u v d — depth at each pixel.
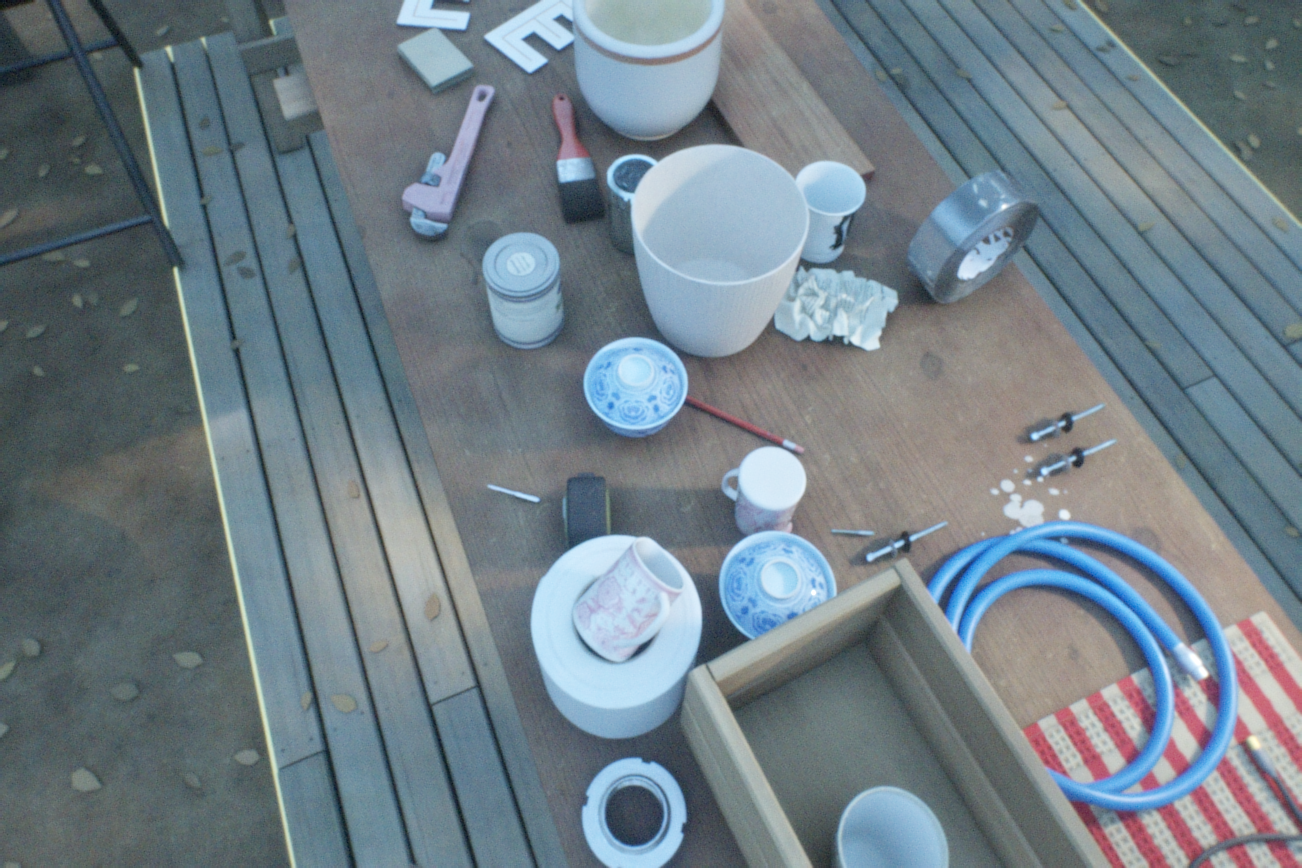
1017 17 2.609
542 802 1.583
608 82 1.159
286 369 2.025
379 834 1.556
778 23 1.389
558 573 0.846
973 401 1.065
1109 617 0.940
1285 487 1.890
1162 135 2.385
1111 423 1.052
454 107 1.296
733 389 1.071
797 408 1.059
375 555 1.802
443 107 1.296
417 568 1.789
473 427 1.043
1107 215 2.249
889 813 0.755
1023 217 1.052
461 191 1.219
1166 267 2.171
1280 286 2.146
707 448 1.032
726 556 0.969
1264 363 2.039
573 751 0.871
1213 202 2.272
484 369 1.082
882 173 1.240
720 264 1.155
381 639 1.720
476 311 1.123
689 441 1.036
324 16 1.390
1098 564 0.951
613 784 0.840
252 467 1.895
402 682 1.681
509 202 1.210
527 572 0.959
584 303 1.130
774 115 1.265
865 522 0.989
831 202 1.165
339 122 1.280
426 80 1.307
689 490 1.006
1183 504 1.003
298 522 1.834
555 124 1.281
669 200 1.076
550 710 0.890
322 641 1.717
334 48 1.355
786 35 1.376
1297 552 1.820
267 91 2.217
